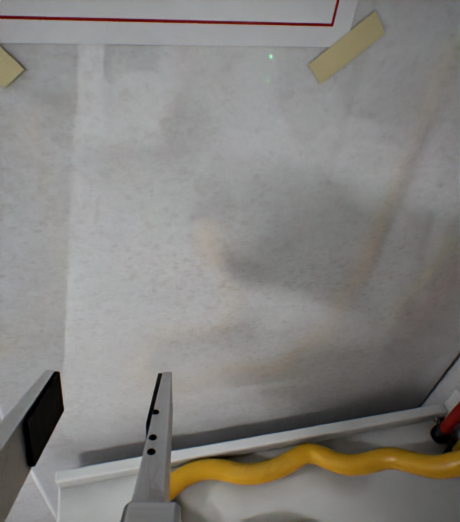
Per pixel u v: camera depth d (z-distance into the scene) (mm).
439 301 510
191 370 504
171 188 329
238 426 629
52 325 406
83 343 432
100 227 340
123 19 245
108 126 286
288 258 408
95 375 473
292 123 312
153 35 254
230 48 268
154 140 300
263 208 360
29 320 395
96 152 297
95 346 439
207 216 354
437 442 621
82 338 427
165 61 266
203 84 280
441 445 618
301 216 375
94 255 358
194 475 546
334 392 617
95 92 270
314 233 392
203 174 326
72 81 263
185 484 540
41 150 288
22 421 159
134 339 444
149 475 133
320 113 311
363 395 642
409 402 694
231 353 497
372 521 544
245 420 620
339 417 679
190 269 392
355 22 273
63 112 274
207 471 550
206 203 345
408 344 565
